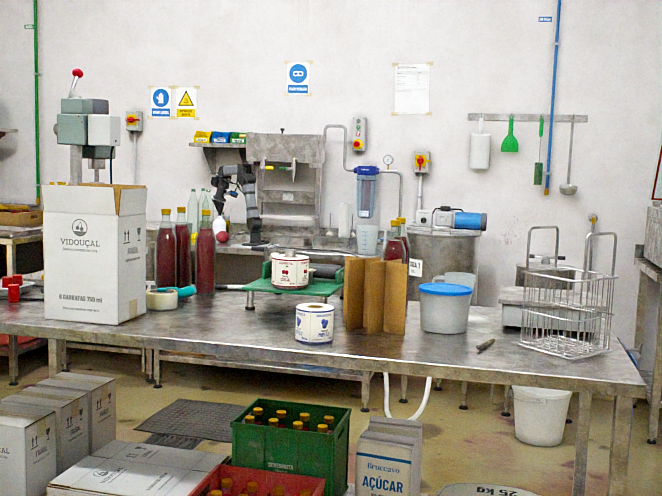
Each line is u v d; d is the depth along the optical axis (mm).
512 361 1775
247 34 4594
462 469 3238
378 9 4380
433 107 4364
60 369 2846
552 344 1914
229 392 4196
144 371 4344
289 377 4520
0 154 5121
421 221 4101
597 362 1790
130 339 1924
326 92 4511
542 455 3424
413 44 4352
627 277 4201
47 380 2689
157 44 4747
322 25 4472
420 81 4363
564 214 4248
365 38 4417
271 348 1831
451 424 3794
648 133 4092
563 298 2128
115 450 2541
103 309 2018
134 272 2084
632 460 3399
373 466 2244
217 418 3759
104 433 2689
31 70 4991
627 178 4144
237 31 4607
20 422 2265
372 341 1928
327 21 4462
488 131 4302
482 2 4232
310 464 2306
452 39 4295
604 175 4172
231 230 4745
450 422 3823
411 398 4192
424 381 4523
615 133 4134
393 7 4357
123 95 4845
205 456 2515
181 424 3660
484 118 4294
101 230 1993
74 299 2036
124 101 4848
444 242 3874
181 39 4704
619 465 1676
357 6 4408
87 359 4773
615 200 4172
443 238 3872
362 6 4401
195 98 4721
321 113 4533
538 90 4209
